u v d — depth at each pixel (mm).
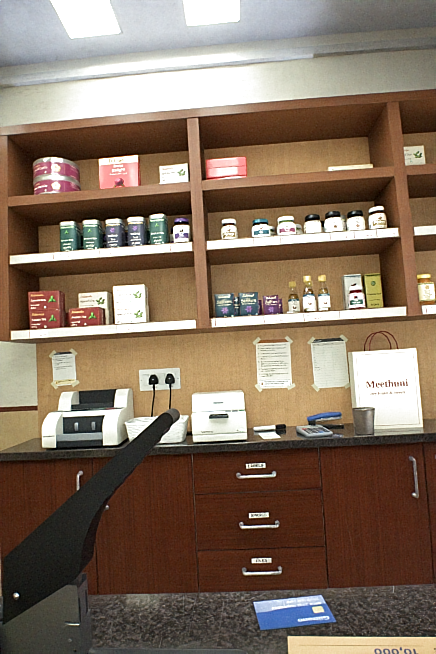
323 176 1597
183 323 1581
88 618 371
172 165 1808
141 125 1673
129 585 1493
